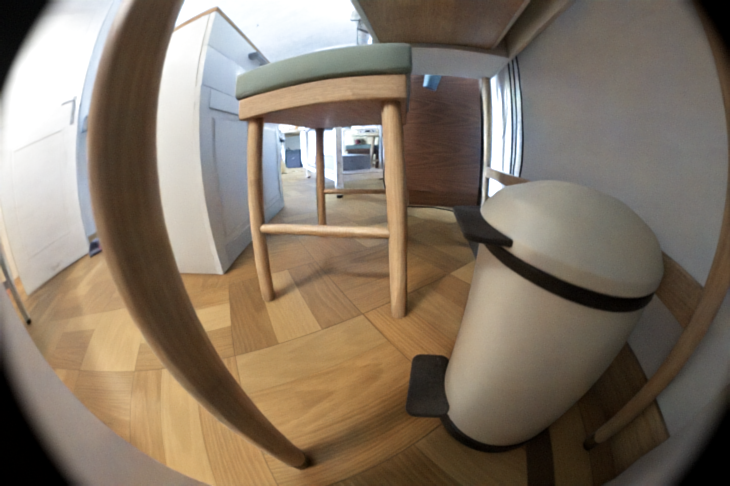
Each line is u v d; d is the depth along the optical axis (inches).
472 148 40.16
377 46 9.76
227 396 2.77
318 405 8.83
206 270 19.96
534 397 3.85
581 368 2.95
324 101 11.51
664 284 2.34
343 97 11.31
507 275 4.73
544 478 2.40
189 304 2.53
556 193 4.38
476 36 15.88
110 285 13.25
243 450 5.19
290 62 10.44
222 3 48.59
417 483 4.55
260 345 12.42
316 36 121.57
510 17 10.24
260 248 15.57
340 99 11.38
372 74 10.71
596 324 2.68
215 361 2.79
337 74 10.70
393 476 5.05
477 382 5.67
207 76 14.12
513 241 4.37
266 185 36.26
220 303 15.97
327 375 10.82
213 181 19.25
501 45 17.60
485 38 15.79
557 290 3.35
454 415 6.81
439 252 25.70
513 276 4.53
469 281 19.67
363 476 5.07
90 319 6.49
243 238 26.46
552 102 14.35
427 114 39.78
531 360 3.95
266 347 12.34
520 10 8.55
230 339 12.38
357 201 50.28
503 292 4.87
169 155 15.17
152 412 4.26
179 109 13.80
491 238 4.57
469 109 37.53
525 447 4.79
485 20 12.19
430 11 12.71
